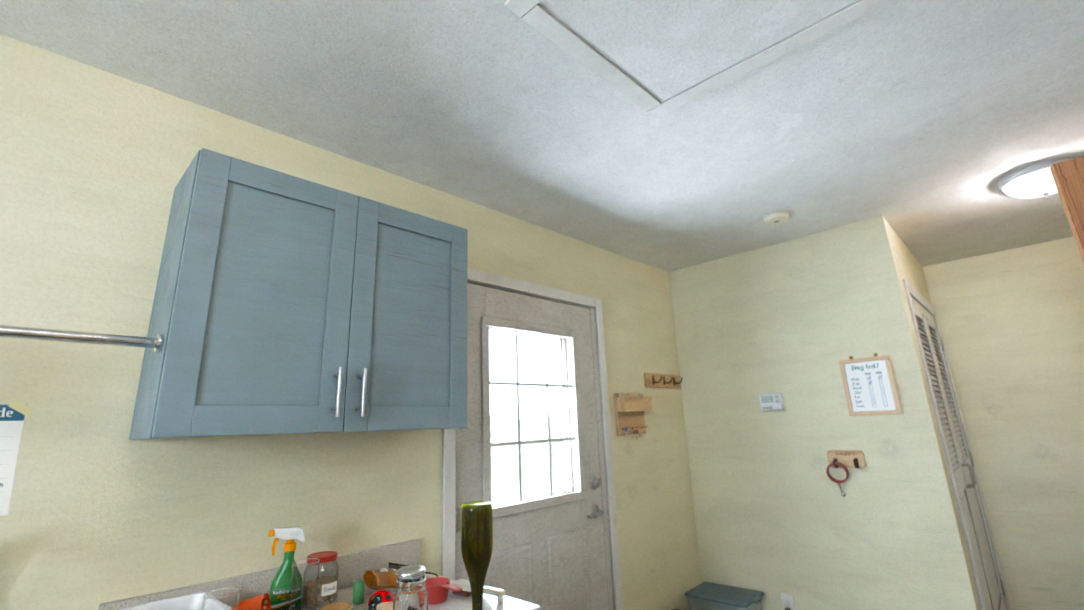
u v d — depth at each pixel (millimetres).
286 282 1370
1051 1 1313
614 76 1529
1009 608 3085
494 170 2098
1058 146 2075
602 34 1370
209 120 1608
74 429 1217
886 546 2471
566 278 2773
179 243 1249
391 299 1598
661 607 2733
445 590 1417
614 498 2627
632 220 2679
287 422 1284
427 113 1697
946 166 2212
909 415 2503
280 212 1401
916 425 2476
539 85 1581
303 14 1268
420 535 1815
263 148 1716
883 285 2685
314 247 1451
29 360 1187
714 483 3135
